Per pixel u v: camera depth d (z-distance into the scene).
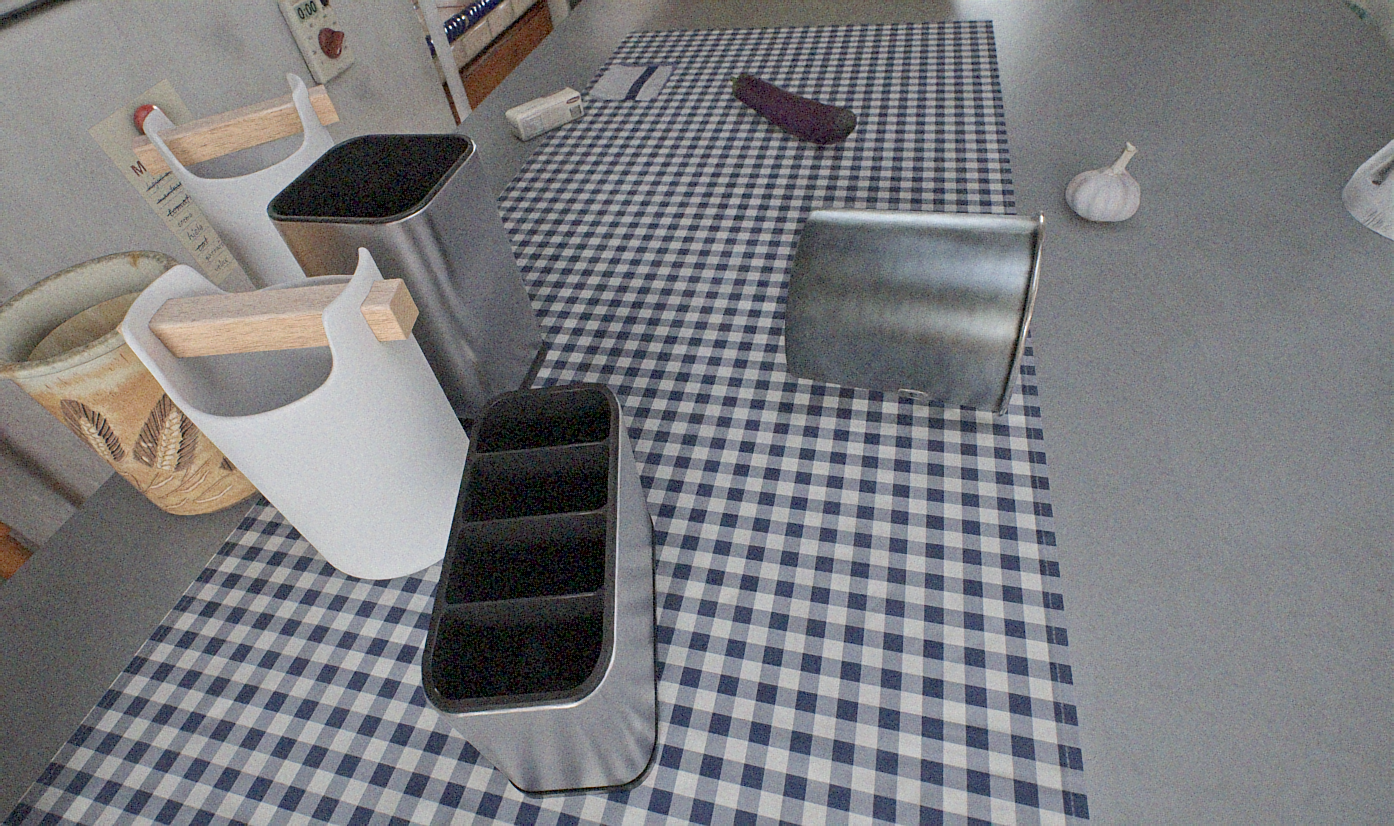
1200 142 0.717
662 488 0.487
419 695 0.404
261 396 0.425
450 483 0.432
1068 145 0.742
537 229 0.745
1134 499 0.440
